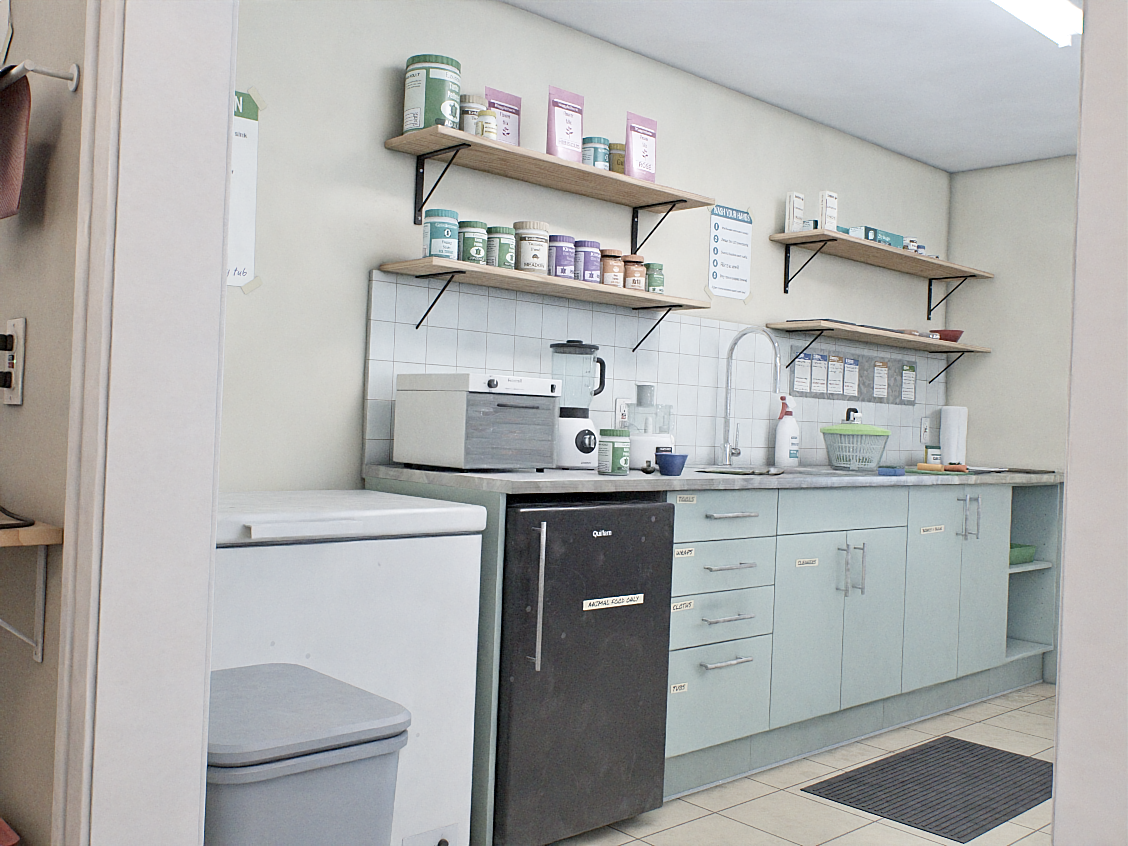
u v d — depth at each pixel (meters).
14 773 1.369
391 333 2.931
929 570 3.809
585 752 2.607
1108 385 0.391
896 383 4.725
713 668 2.930
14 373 1.404
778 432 4.029
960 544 3.961
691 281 3.807
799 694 3.284
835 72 3.699
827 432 3.917
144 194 1.183
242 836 1.373
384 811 1.520
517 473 2.753
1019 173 4.814
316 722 1.471
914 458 4.855
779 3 3.120
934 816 2.928
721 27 3.325
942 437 4.871
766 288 4.106
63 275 1.292
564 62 3.368
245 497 2.389
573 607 2.568
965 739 3.697
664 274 3.709
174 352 1.210
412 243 2.994
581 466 3.074
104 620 1.165
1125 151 0.390
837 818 2.892
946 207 5.039
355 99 2.859
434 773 2.339
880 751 3.517
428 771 2.328
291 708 1.535
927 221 4.922
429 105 2.843
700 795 3.028
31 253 1.389
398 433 2.837
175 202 1.207
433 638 2.328
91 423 1.173
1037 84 3.739
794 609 3.255
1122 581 0.386
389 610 2.249
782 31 3.338
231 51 1.253
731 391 3.945
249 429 2.676
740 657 3.054
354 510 2.193
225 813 1.365
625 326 3.556
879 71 3.671
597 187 3.305
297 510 2.129
